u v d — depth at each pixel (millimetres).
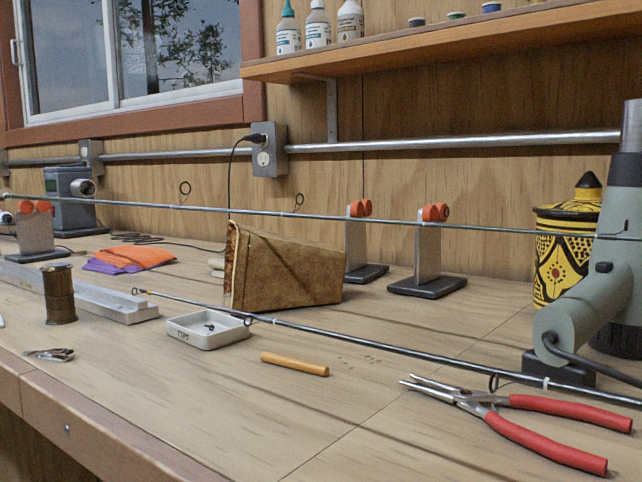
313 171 1047
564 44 714
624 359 484
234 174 1200
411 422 379
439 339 553
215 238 1278
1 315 674
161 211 1412
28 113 2035
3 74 1987
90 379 466
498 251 824
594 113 709
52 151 1794
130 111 1443
